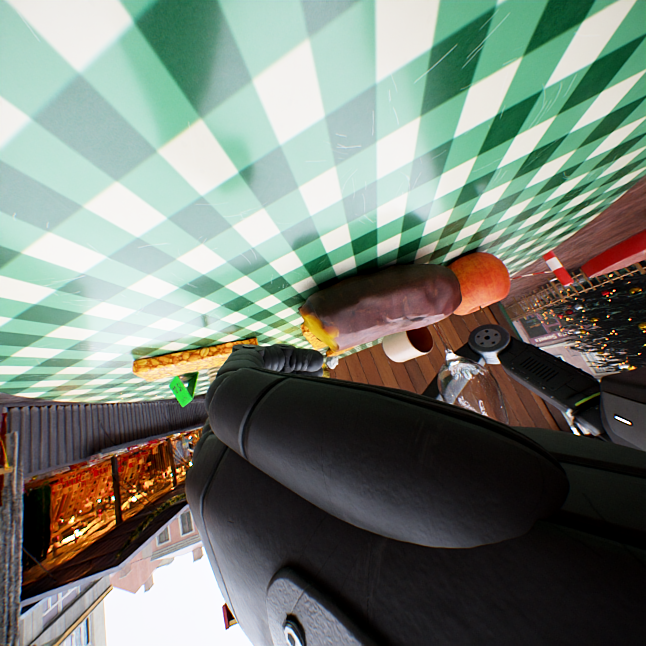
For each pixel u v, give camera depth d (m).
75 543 3.011
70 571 2.445
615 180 0.173
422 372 1.785
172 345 0.196
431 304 0.167
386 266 0.186
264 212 0.096
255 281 0.144
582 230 3.573
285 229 0.110
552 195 0.164
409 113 0.077
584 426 0.421
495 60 0.071
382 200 0.112
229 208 0.089
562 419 1.719
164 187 0.074
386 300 0.160
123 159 0.064
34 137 0.054
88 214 0.074
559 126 0.104
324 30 0.053
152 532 2.864
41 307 0.106
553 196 0.165
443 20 0.058
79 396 0.244
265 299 0.172
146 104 0.055
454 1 0.056
